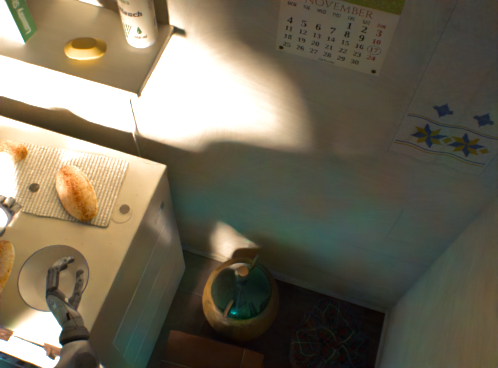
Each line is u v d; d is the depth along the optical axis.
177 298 2.237
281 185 1.626
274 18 1.073
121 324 1.573
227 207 1.873
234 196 1.785
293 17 1.051
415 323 1.747
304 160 1.472
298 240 1.920
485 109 1.087
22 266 1.349
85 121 1.671
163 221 1.705
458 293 1.403
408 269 1.840
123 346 1.671
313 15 1.031
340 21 1.023
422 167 1.333
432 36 0.990
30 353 1.497
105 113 1.592
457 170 1.278
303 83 1.209
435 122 1.164
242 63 1.216
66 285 1.371
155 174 1.540
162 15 1.165
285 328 2.191
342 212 1.649
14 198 1.486
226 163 1.618
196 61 1.260
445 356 1.358
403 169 1.365
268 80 1.237
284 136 1.405
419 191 1.425
